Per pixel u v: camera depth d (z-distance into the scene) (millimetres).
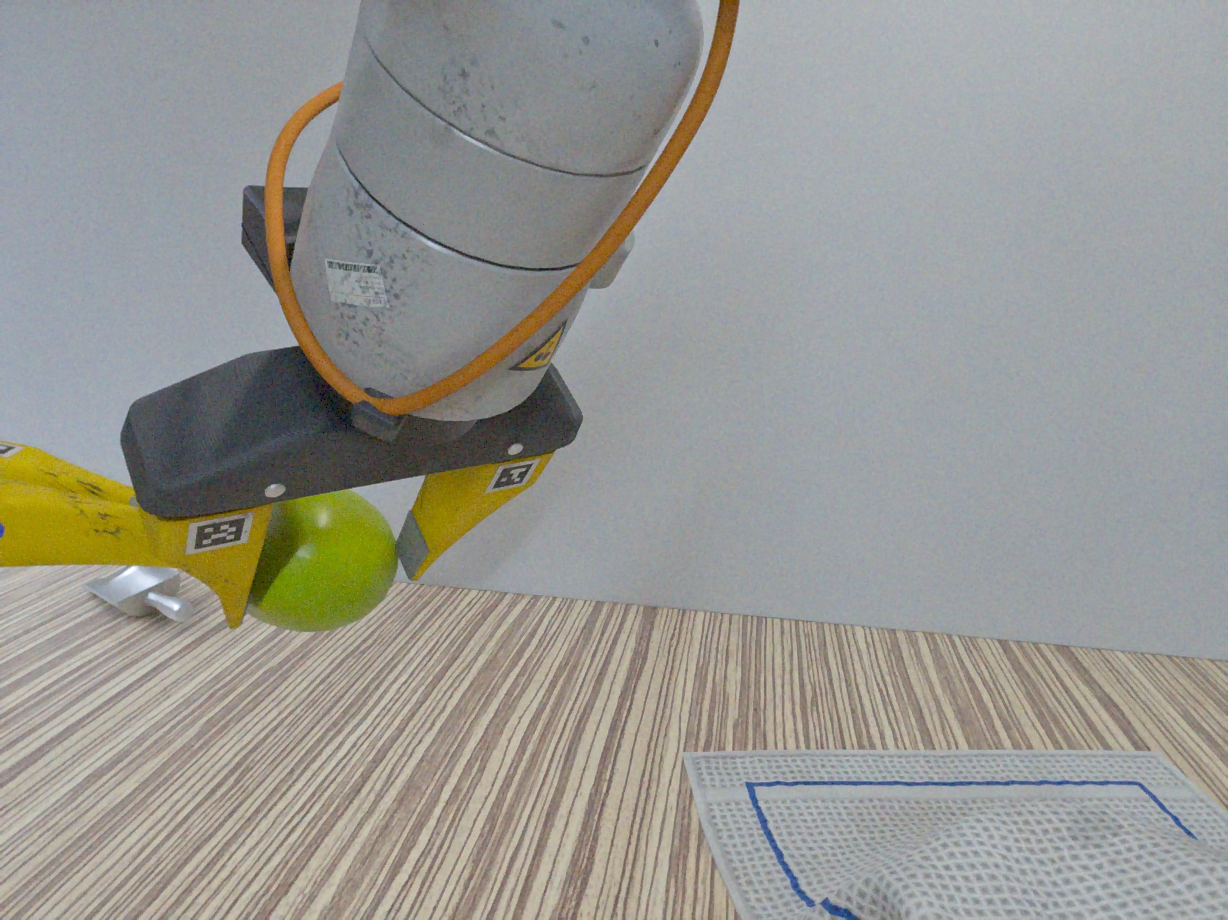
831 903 489
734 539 964
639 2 156
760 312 899
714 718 764
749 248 885
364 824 610
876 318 881
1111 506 888
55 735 707
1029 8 792
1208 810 651
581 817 625
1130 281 833
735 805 640
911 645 921
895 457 912
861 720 768
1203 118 790
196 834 595
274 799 635
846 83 833
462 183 168
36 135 986
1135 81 792
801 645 913
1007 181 830
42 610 940
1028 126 816
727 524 961
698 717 765
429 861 576
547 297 192
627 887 558
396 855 580
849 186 855
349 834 600
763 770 684
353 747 703
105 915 522
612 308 924
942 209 846
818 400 911
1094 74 796
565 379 952
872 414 905
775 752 710
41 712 740
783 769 687
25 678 796
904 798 654
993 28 801
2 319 1052
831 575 956
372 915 528
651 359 930
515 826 613
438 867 570
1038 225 835
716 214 882
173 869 561
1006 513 907
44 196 1002
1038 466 890
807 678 842
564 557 1004
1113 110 801
